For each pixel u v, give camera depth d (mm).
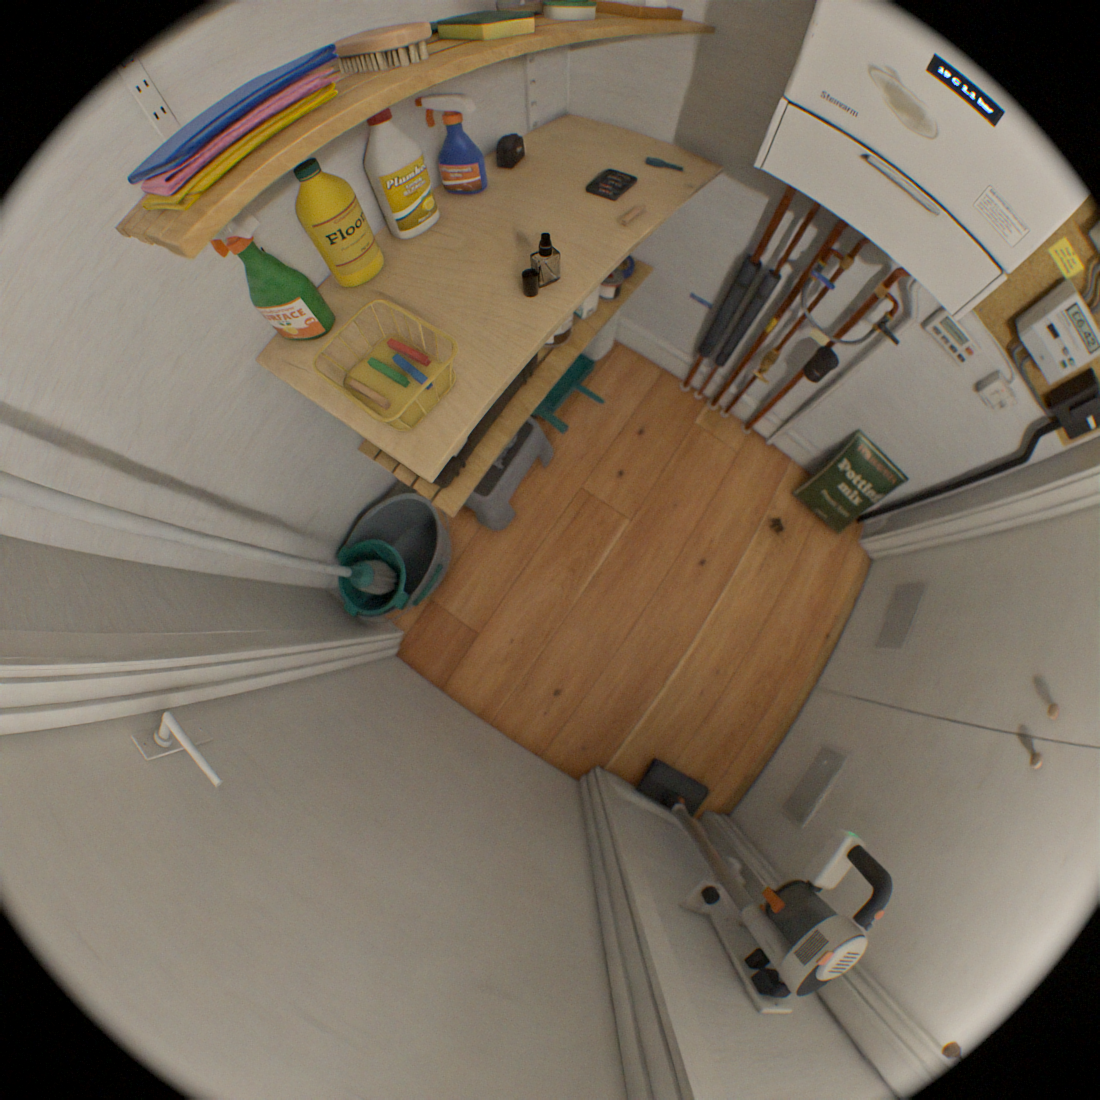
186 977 96
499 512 1273
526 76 437
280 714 604
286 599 918
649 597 1359
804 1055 161
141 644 351
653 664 1332
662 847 903
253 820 353
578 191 555
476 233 541
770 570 1365
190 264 306
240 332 469
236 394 540
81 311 187
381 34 109
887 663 985
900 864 491
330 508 1024
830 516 1310
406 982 260
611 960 435
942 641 788
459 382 502
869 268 582
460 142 437
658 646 1339
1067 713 266
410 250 539
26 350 128
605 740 1301
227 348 465
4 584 158
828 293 733
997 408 527
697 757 1287
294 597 969
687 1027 247
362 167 418
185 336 378
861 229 359
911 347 665
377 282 530
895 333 646
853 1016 216
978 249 215
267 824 365
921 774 615
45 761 136
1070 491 383
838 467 1159
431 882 465
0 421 127
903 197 253
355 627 1071
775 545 1376
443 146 448
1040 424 441
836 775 905
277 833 364
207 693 467
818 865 484
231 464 619
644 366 1466
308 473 857
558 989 345
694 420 1437
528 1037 237
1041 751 297
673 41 304
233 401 543
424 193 470
